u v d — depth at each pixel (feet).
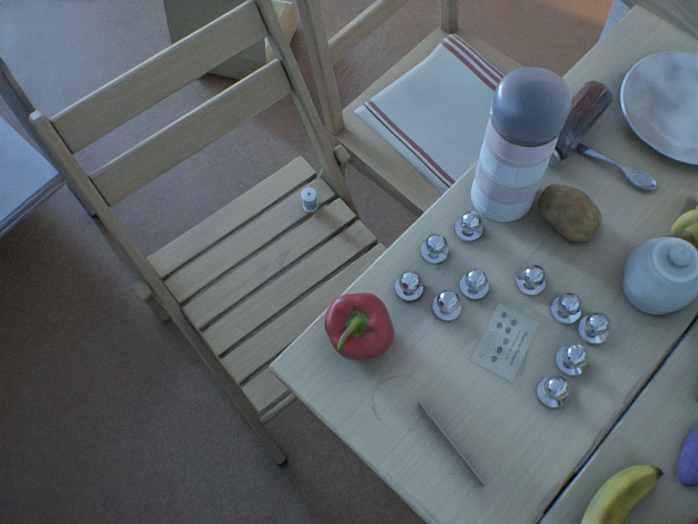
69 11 7.005
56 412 5.187
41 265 5.738
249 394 3.700
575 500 2.520
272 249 4.077
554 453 2.597
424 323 2.843
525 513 2.507
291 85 3.762
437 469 2.587
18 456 5.049
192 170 6.099
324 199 4.215
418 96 4.497
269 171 6.067
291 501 4.853
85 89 6.544
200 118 3.550
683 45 3.439
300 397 2.734
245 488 4.902
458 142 4.336
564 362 2.724
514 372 2.737
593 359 2.750
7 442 5.097
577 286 2.890
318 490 4.879
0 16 7.022
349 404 2.707
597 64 3.403
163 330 5.447
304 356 2.800
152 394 5.224
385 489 4.866
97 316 5.520
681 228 2.726
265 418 4.693
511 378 2.727
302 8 3.610
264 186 4.271
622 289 2.876
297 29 6.779
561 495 2.537
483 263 2.953
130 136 6.284
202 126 3.574
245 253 4.072
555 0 6.829
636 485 2.433
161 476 4.957
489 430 2.643
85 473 4.982
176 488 4.917
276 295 3.947
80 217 5.928
